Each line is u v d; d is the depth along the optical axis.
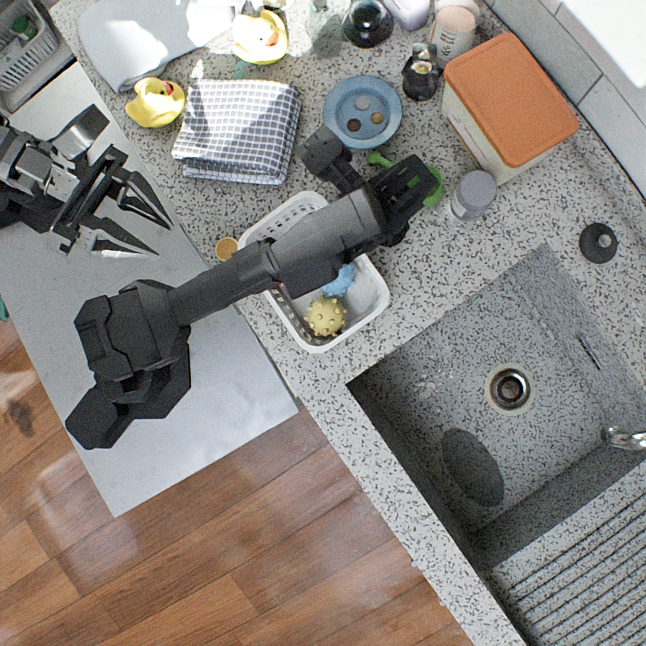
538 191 0.698
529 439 0.924
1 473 1.797
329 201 0.736
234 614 1.669
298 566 1.642
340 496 1.628
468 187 0.623
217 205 0.758
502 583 0.770
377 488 0.723
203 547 1.685
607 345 0.715
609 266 0.683
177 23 0.756
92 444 0.892
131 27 0.772
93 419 0.892
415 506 0.715
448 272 0.714
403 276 0.722
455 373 0.944
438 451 0.946
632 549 0.728
